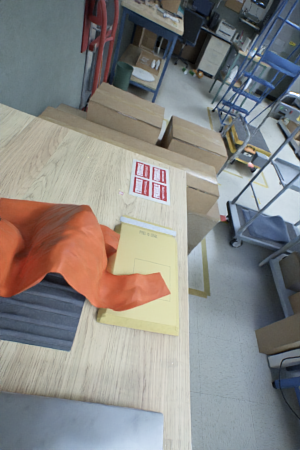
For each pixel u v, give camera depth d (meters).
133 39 4.182
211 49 4.991
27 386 0.339
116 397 0.367
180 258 0.589
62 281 0.382
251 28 5.192
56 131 0.732
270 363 1.479
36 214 0.518
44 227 0.432
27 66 1.030
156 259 0.538
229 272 1.859
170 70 4.741
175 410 0.384
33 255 0.347
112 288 0.448
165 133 1.371
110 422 0.311
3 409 0.284
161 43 5.503
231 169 2.968
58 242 0.346
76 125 1.011
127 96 1.222
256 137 3.139
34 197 0.548
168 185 0.758
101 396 0.361
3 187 0.535
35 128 0.705
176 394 0.399
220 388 1.295
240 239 1.895
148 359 0.418
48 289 0.366
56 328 0.334
